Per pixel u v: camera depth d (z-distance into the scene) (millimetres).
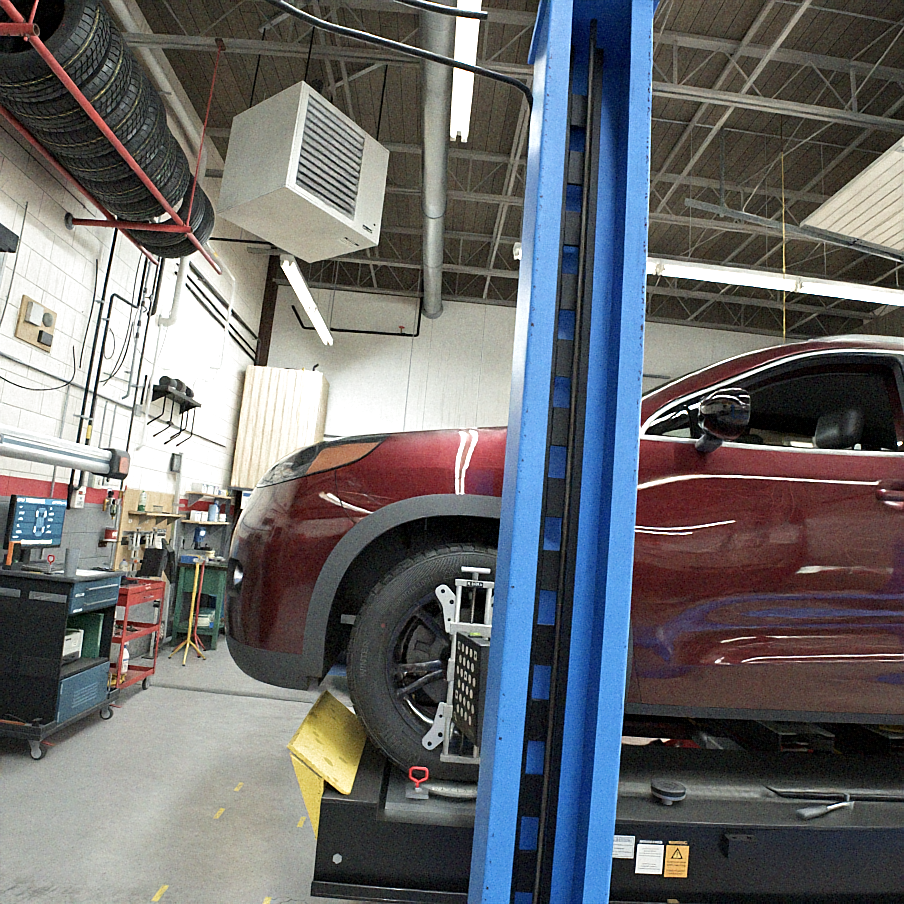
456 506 1880
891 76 4550
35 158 3684
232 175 4477
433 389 8943
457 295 9023
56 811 2751
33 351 3917
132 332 5208
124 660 4748
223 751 3752
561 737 805
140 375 5431
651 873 1626
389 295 9101
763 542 1910
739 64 4718
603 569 838
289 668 1869
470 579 1882
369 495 1899
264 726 4294
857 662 1877
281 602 1861
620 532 738
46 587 3487
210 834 2739
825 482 1963
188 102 5745
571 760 839
